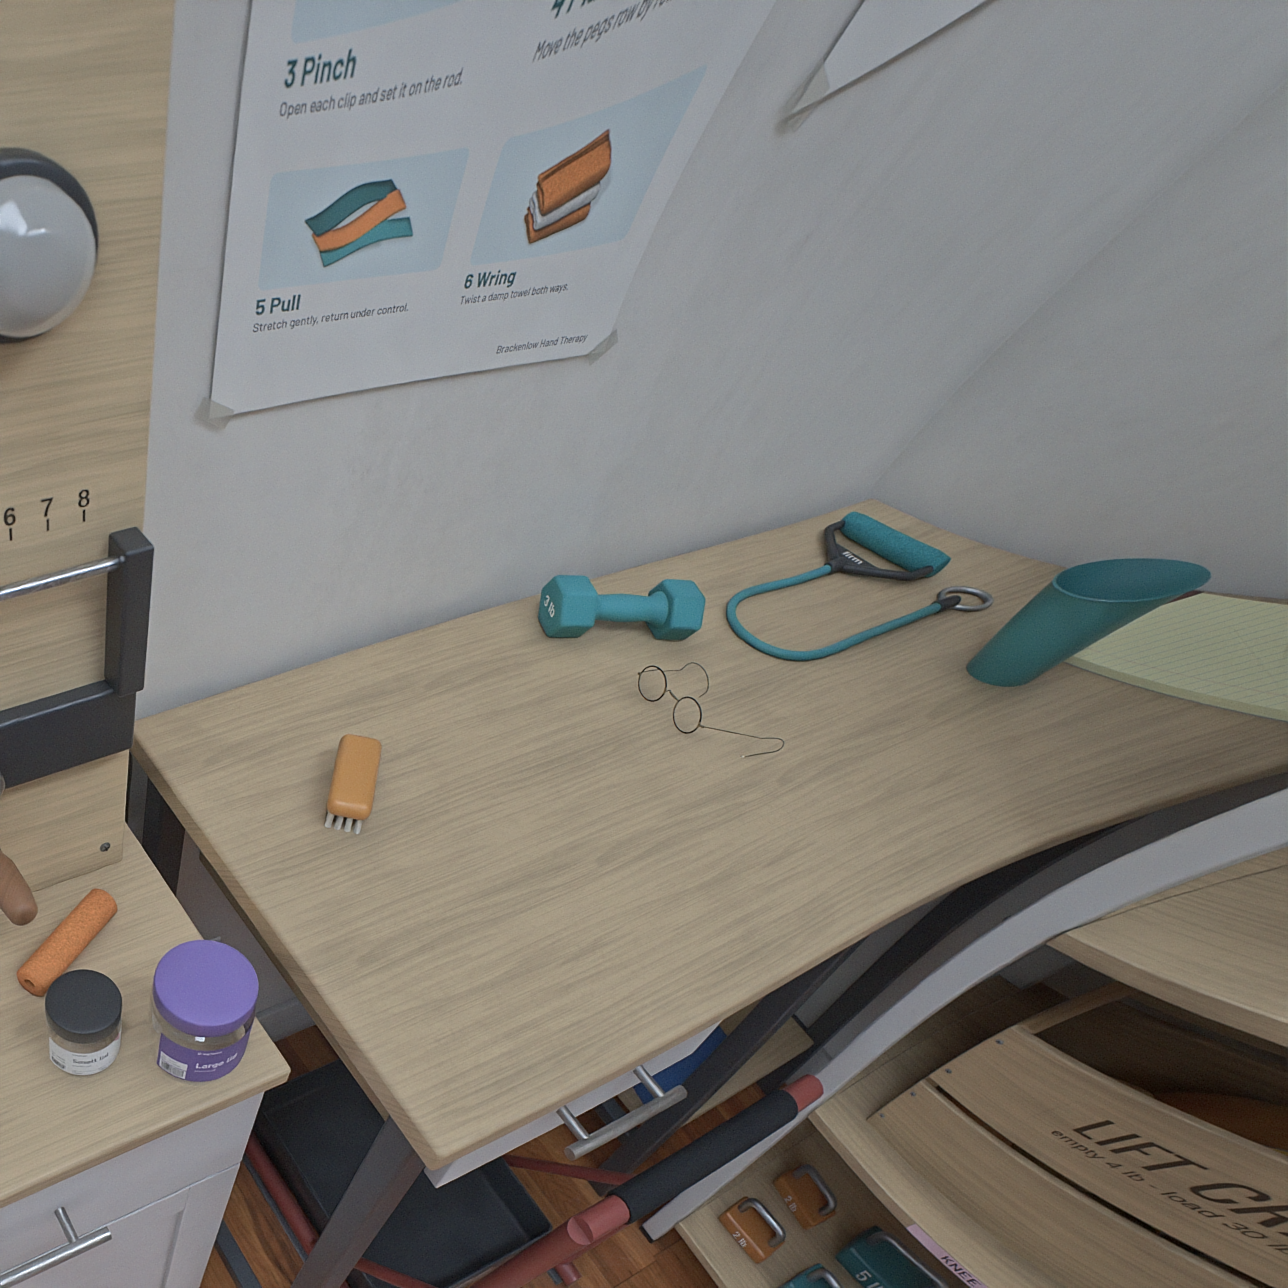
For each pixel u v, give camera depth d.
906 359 1.106
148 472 0.790
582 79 0.691
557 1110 0.835
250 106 0.602
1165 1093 1.126
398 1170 0.822
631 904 0.848
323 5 0.584
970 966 0.949
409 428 0.868
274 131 0.619
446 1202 1.561
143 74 0.453
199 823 0.896
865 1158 1.133
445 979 0.800
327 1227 0.998
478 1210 1.554
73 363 0.554
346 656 1.031
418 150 0.668
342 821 0.885
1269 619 1.056
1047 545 1.171
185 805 0.909
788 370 1.024
